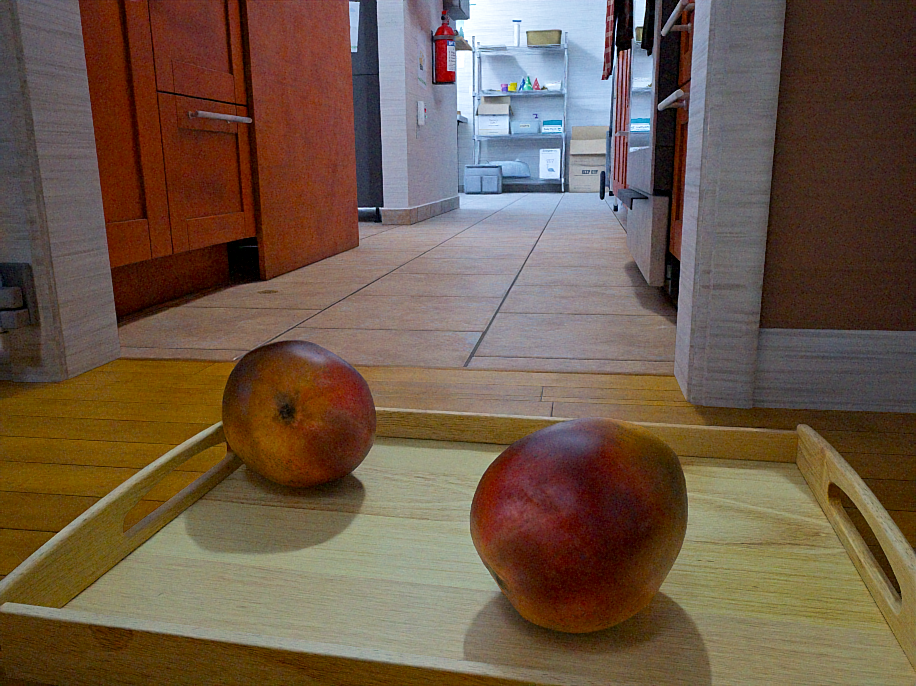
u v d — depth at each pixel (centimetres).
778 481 62.7
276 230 192.6
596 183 731.7
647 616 44.2
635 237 180.4
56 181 97.9
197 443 60.1
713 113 79.9
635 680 38.8
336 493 61.5
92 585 48.3
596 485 38.3
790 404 85.5
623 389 93.7
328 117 229.7
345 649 37.1
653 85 137.6
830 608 44.8
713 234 82.6
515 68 750.3
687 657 40.5
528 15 736.8
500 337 122.9
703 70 81.9
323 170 226.5
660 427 68.1
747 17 76.8
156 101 139.2
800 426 65.4
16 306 94.2
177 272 163.6
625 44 185.6
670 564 41.1
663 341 118.8
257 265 218.0
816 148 79.9
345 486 62.8
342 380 59.2
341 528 55.5
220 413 86.5
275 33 188.6
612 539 37.5
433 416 72.6
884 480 66.0
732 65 78.1
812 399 85.0
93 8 121.7
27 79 92.3
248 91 176.8
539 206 505.7
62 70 98.4
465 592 47.0
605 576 37.6
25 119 92.8
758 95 78.1
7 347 96.1
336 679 37.0
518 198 630.0
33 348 99.4
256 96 178.6
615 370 102.4
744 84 78.2
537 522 38.0
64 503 63.6
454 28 470.5
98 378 101.7
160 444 77.0
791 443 66.0
